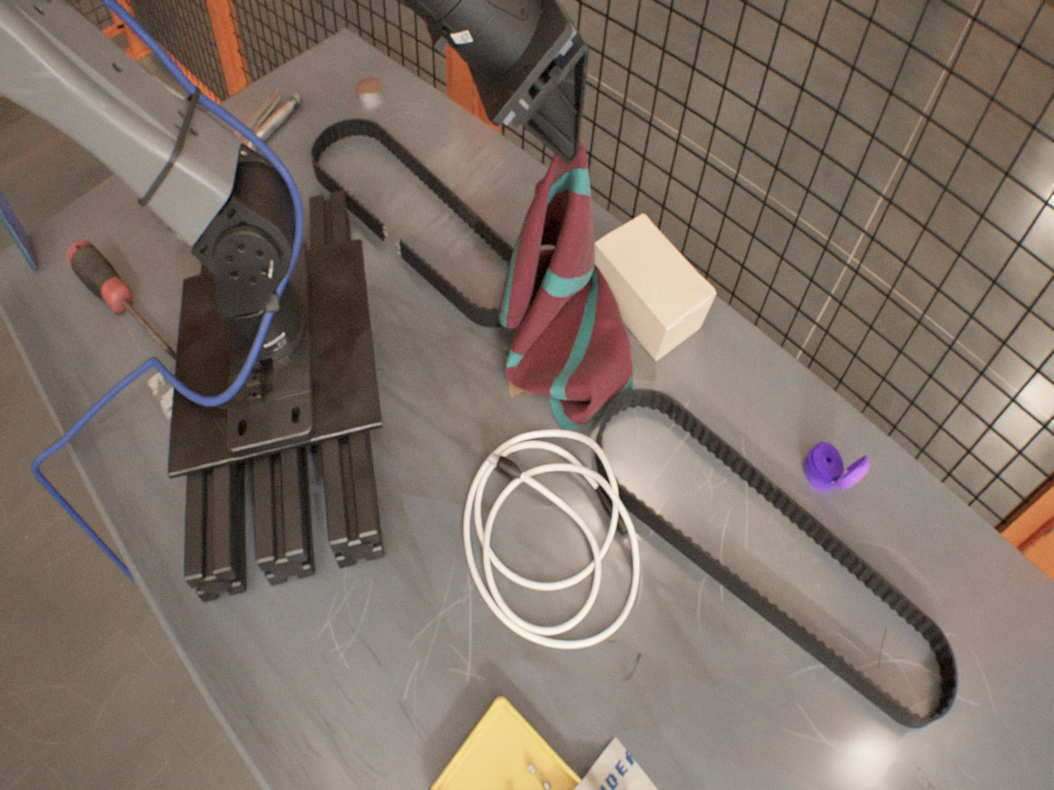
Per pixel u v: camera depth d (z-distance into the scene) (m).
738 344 0.646
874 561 0.532
